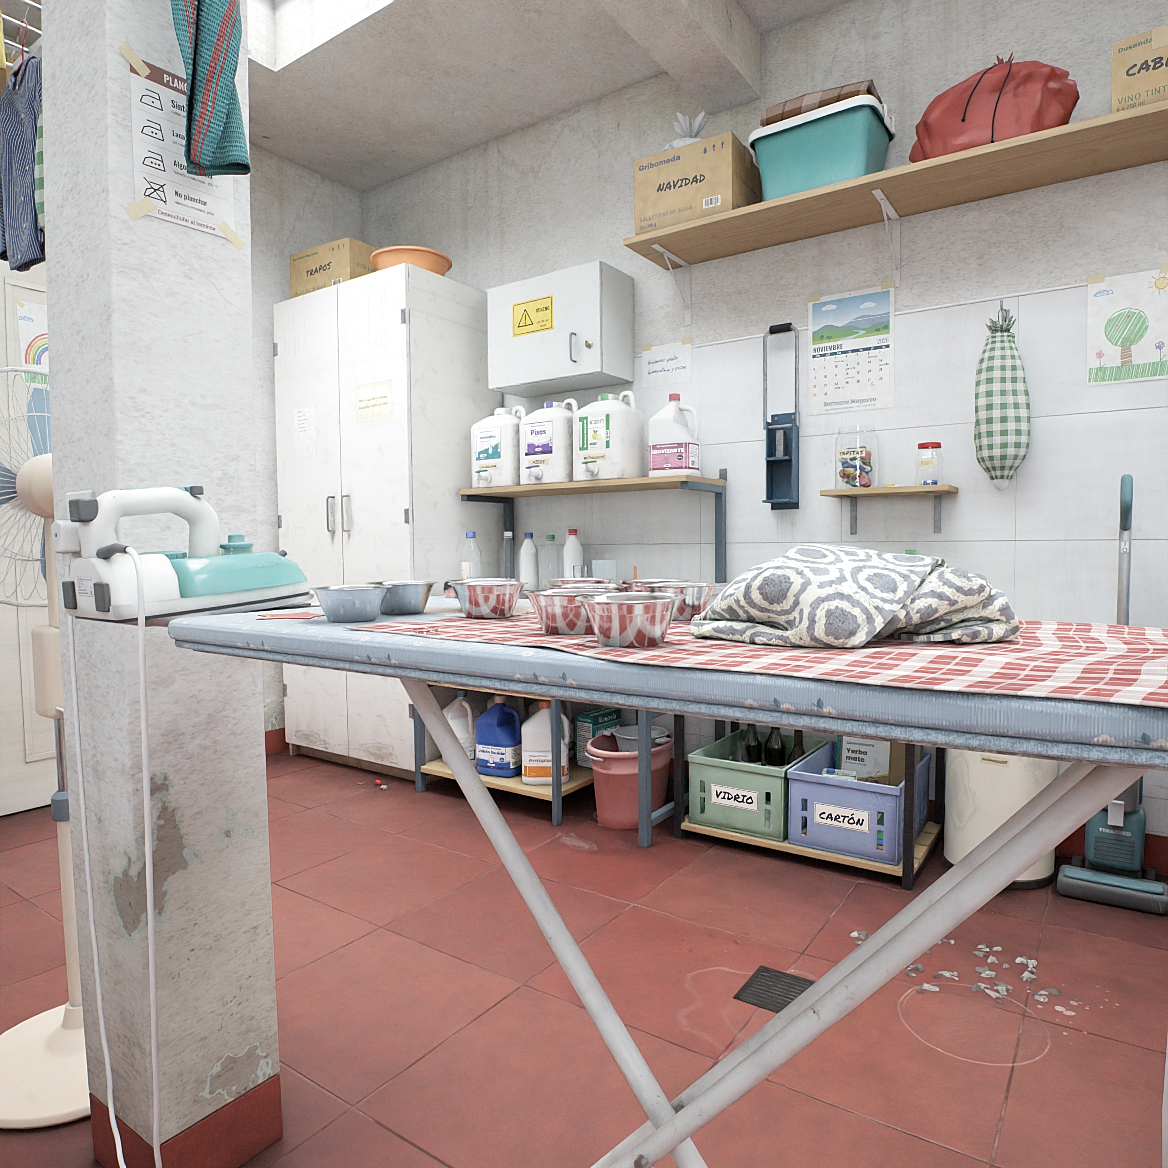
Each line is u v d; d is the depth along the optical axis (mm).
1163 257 2066
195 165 1007
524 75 2893
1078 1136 1186
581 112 3097
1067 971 1659
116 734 1024
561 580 798
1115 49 1874
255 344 3406
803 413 2650
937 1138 1193
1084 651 477
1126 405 2130
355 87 2951
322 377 3212
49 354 1085
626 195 3001
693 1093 698
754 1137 1205
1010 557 2315
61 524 1010
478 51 2744
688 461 2673
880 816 2420
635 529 3051
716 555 2808
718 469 2839
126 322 990
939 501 2414
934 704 362
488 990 1626
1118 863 2010
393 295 2949
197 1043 1090
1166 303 2063
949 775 2198
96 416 1011
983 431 2219
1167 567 2096
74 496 1042
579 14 2553
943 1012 1524
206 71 987
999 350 2190
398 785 3052
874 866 2127
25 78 1928
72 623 1032
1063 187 2188
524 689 508
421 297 2978
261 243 3413
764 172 2419
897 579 519
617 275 2898
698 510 2893
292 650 644
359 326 3067
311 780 3122
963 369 2361
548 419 2873
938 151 2171
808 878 2162
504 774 2803
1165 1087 985
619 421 2714
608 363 2863
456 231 3508
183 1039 1073
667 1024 1503
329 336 3174
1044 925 1866
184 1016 1074
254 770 1158
